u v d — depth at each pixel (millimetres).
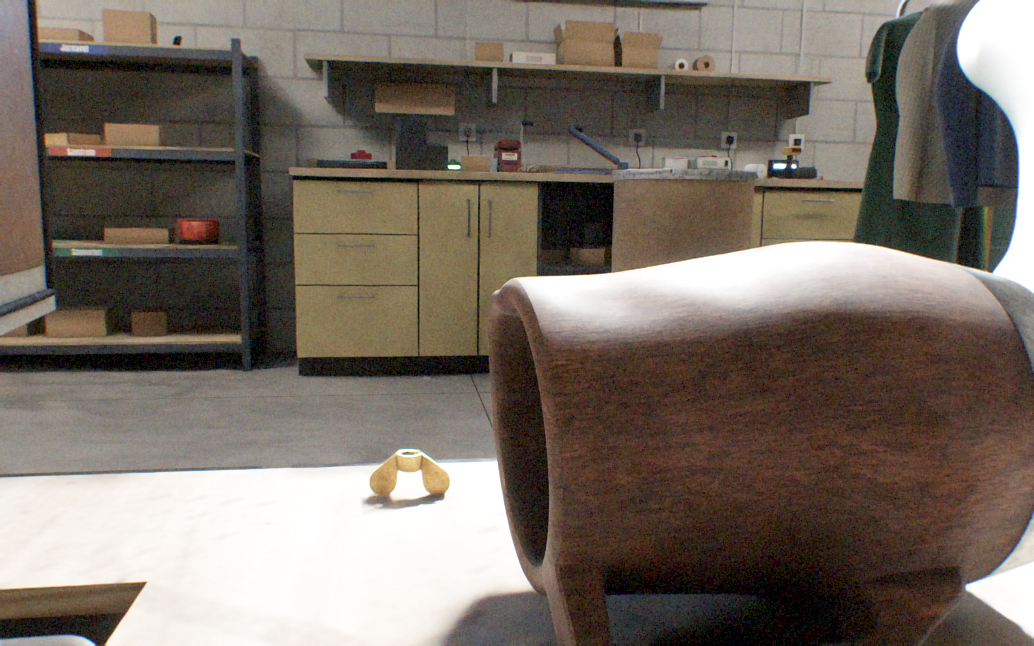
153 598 303
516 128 4287
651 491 240
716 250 3200
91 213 4023
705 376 244
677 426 240
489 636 281
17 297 1158
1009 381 252
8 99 1130
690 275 273
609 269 3846
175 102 4010
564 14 4240
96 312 3778
